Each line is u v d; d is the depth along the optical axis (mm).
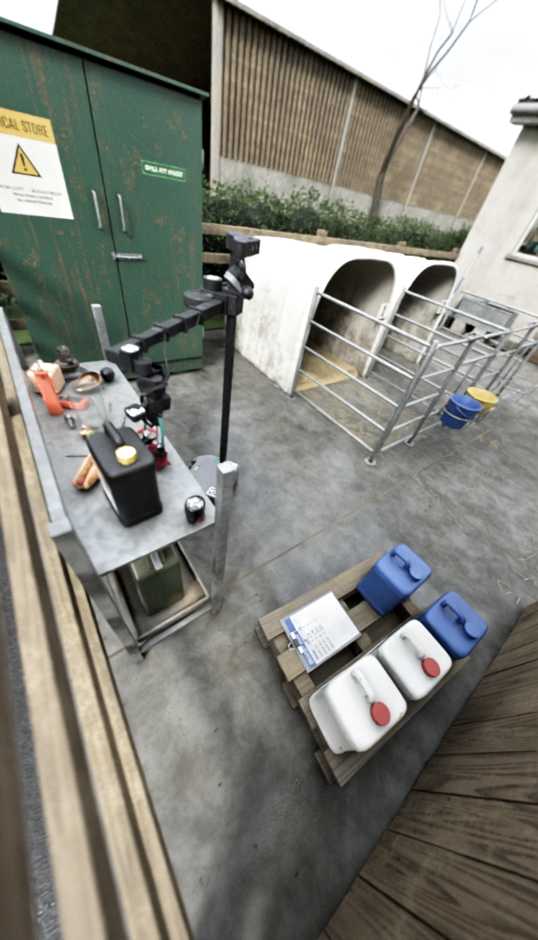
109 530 868
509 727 964
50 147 1649
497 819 722
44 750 426
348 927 790
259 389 3094
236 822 991
